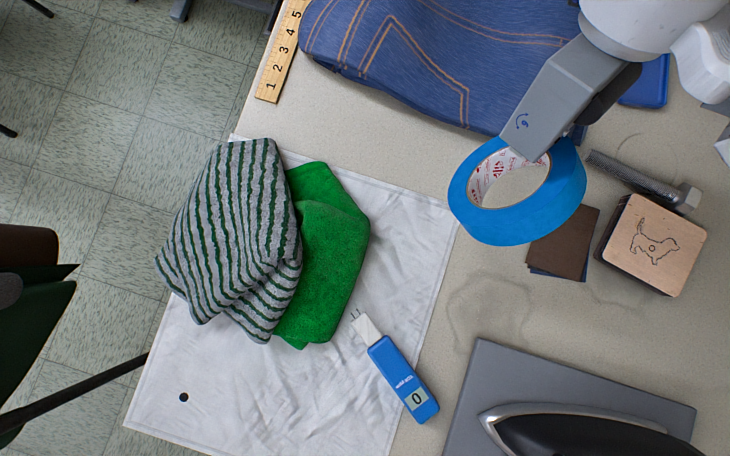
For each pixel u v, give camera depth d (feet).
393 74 1.471
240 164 1.472
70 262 4.445
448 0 1.517
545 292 1.541
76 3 4.749
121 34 4.717
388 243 1.549
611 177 1.589
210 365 1.497
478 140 1.598
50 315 2.694
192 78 4.672
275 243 1.233
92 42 4.703
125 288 4.423
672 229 1.484
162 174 4.555
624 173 1.527
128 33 4.719
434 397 1.498
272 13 4.357
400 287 1.533
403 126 1.601
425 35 1.473
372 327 1.473
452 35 1.516
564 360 1.516
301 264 1.274
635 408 1.463
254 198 1.357
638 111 1.618
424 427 1.487
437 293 1.532
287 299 1.322
